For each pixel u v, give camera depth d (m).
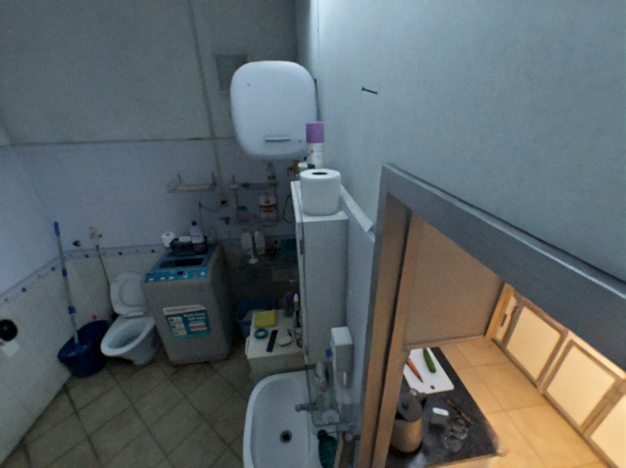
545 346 2.107
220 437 1.944
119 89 1.985
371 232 0.537
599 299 0.137
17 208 2.046
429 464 1.093
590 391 1.802
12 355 1.930
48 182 2.189
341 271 0.745
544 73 0.169
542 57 0.169
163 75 1.983
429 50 0.293
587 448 1.843
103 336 2.506
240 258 2.590
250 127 1.046
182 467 1.783
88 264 2.554
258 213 2.556
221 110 2.137
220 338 2.384
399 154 0.387
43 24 1.769
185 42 1.914
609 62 0.135
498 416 2.045
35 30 1.777
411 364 1.478
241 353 2.611
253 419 1.294
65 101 1.973
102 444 1.912
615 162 0.136
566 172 0.160
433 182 0.304
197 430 1.988
